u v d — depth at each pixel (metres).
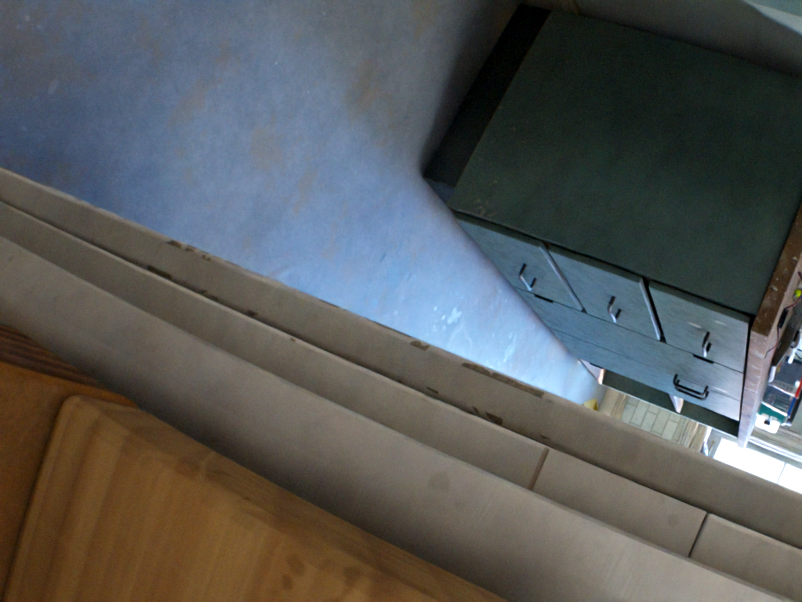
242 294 0.166
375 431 0.115
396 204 1.661
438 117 1.670
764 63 1.744
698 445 4.393
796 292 2.017
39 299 0.123
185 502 0.080
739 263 1.605
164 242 0.171
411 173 1.666
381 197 1.592
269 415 0.115
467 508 0.110
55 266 0.137
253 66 1.065
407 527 0.109
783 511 0.148
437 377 0.158
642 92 1.690
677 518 0.123
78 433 0.083
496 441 0.127
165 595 0.078
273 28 1.065
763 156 1.639
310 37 1.158
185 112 0.973
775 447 4.407
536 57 1.731
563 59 1.723
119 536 0.080
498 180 1.685
